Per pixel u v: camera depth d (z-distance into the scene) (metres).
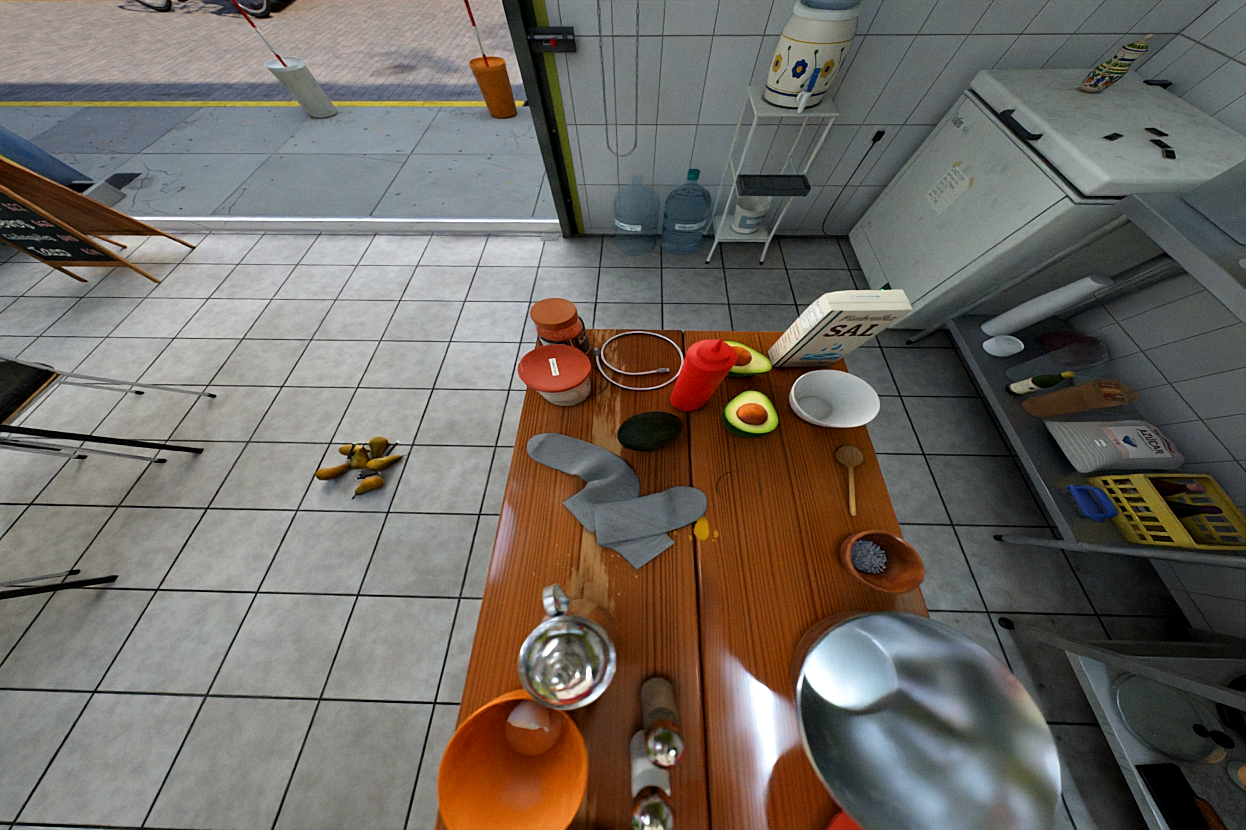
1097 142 0.975
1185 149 0.953
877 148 1.557
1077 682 1.035
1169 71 1.181
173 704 1.028
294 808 0.921
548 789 0.277
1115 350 1.293
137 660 1.081
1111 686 0.881
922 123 1.452
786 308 1.781
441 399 1.533
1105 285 1.063
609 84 1.339
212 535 1.261
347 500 1.319
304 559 1.219
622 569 0.377
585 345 0.479
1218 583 1.052
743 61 1.260
